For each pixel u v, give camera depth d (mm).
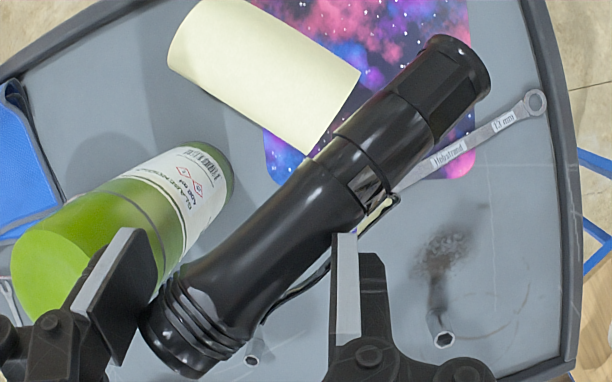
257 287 107
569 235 310
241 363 388
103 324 90
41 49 299
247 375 392
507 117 298
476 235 333
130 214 180
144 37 308
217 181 294
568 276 323
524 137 307
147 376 407
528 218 325
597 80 1120
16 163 341
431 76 114
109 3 285
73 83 323
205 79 261
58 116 332
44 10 1197
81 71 319
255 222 111
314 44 273
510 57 290
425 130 113
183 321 102
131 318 106
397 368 71
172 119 326
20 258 144
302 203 109
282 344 377
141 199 196
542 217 324
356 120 115
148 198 202
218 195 293
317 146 322
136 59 314
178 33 245
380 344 76
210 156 308
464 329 359
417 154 115
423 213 331
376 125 112
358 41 297
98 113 329
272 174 331
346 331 81
